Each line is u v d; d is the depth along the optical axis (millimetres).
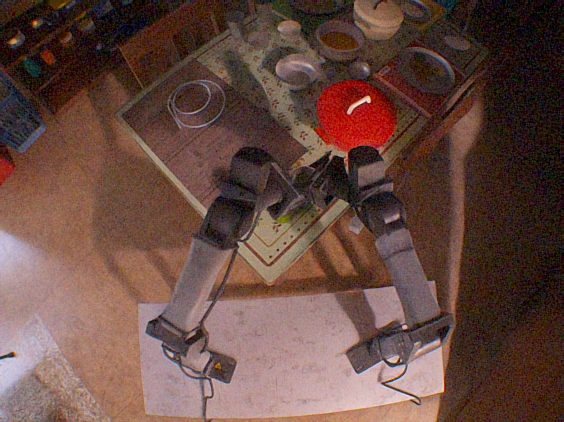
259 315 979
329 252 1737
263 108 1129
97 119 2043
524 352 1232
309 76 1159
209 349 951
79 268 1736
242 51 1217
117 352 1593
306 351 944
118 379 1547
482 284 1652
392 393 893
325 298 990
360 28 1191
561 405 884
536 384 1024
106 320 1646
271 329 966
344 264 1716
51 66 1784
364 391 900
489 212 1776
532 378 1065
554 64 2156
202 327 584
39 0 1632
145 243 1774
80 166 1937
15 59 1487
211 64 1201
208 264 539
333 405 890
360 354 926
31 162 1970
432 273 1684
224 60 1205
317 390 906
